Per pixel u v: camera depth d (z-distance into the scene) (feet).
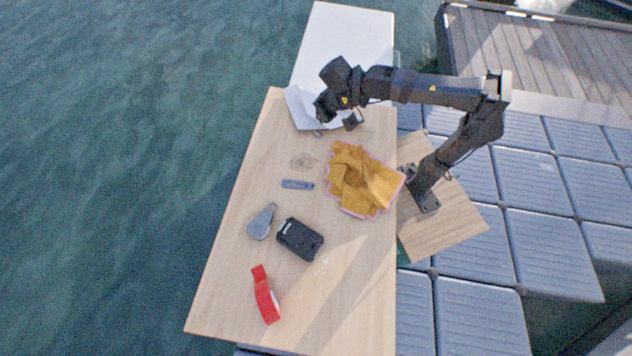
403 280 4.282
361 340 1.825
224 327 1.811
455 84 1.523
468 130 1.640
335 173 2.325
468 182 5.296
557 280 4.439
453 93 1.513
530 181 5.404
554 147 5.915
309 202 2.314
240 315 1.853
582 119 6.391
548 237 4.810
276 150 2.564
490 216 4.952
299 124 2.654
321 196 2.351
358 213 2.239
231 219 2.193
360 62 4.177
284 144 2.606
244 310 1.870
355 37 4.496
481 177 5.376
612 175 5.616
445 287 4.269
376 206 2.290
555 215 5.130
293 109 2.808
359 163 2.391
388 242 2.182
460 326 4.002
